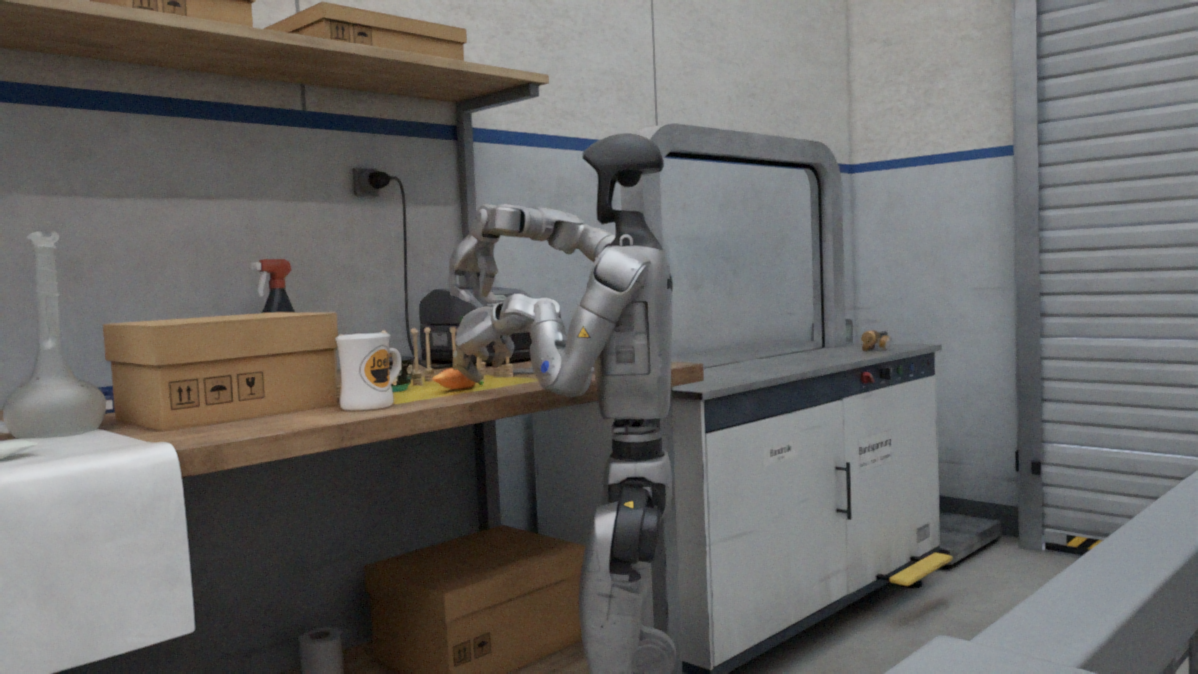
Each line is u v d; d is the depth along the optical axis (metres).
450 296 2.205
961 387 3.676
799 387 2.469
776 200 3.540
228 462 1.280
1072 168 3.275
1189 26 3.007
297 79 2.101
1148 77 3.099
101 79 1.849
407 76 2.120
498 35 2.565
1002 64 3.470
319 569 2.205
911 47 3.710
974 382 3.638
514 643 2.004
